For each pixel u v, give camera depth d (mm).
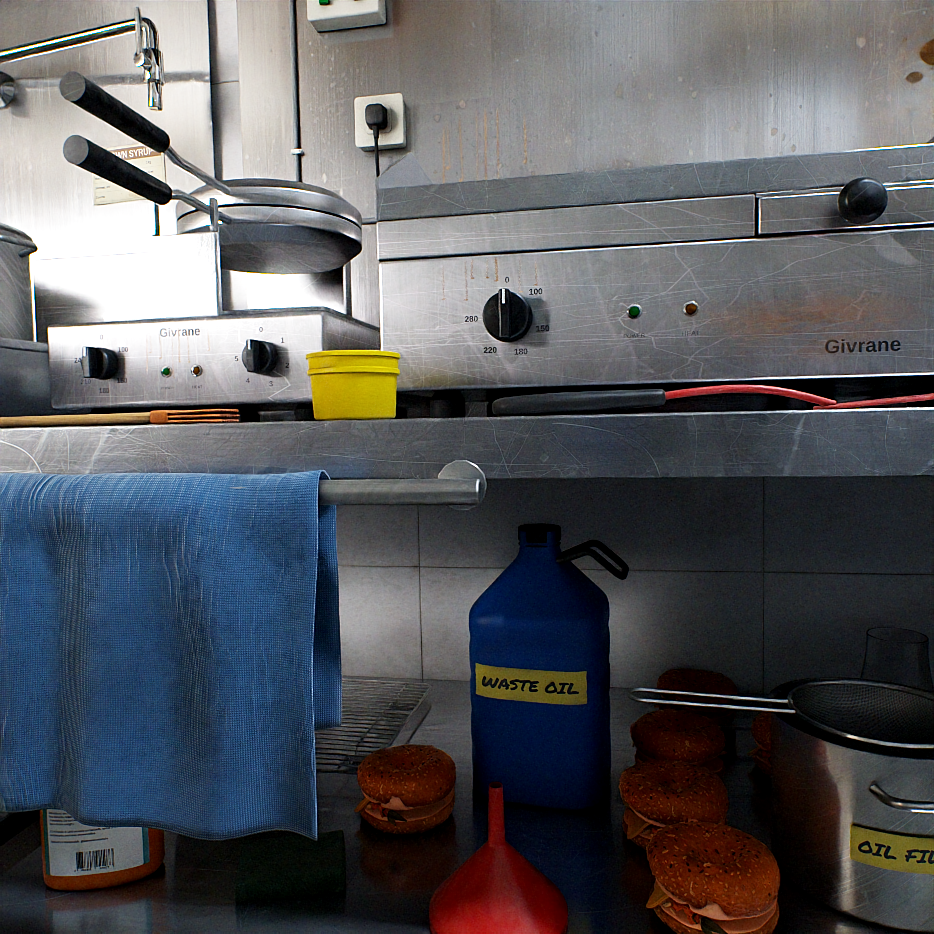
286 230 814
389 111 1152
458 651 1227
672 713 896
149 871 689
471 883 606
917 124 1046
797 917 617
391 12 1172
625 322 603
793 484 1115
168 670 465
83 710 468
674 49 1099
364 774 768
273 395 694
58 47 1196
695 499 1142
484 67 1151
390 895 657
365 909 639
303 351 686
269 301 1239
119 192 1267
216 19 1235
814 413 441
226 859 717
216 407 790
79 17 1262
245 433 508
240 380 699
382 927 616
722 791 714
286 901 652
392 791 742
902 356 567
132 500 458
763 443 447
